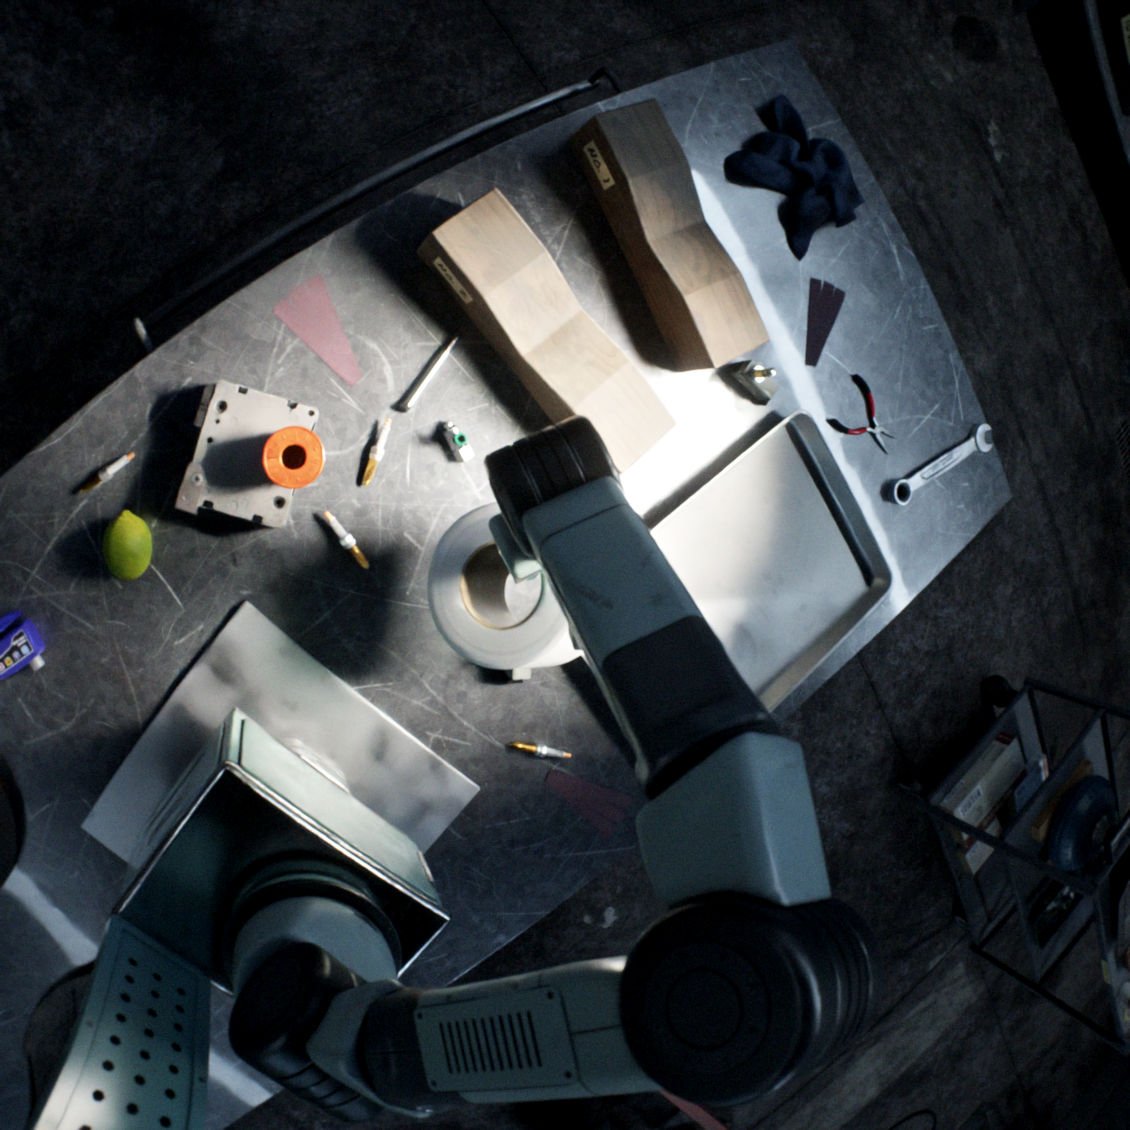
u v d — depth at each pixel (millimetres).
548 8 1644
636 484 971
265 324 782
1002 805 2314
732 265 885
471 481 894
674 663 388
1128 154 2259
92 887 772
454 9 1560
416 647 896
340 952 568
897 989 2637
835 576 1104
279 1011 463
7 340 1314
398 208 816
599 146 823
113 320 1408
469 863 956
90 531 737
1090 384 2597
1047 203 2413
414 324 844
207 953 601
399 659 890
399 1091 396
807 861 341
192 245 1449
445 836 939
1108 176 2572
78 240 1341
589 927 2044
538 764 972
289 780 683
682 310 881
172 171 1396
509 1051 358
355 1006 448
